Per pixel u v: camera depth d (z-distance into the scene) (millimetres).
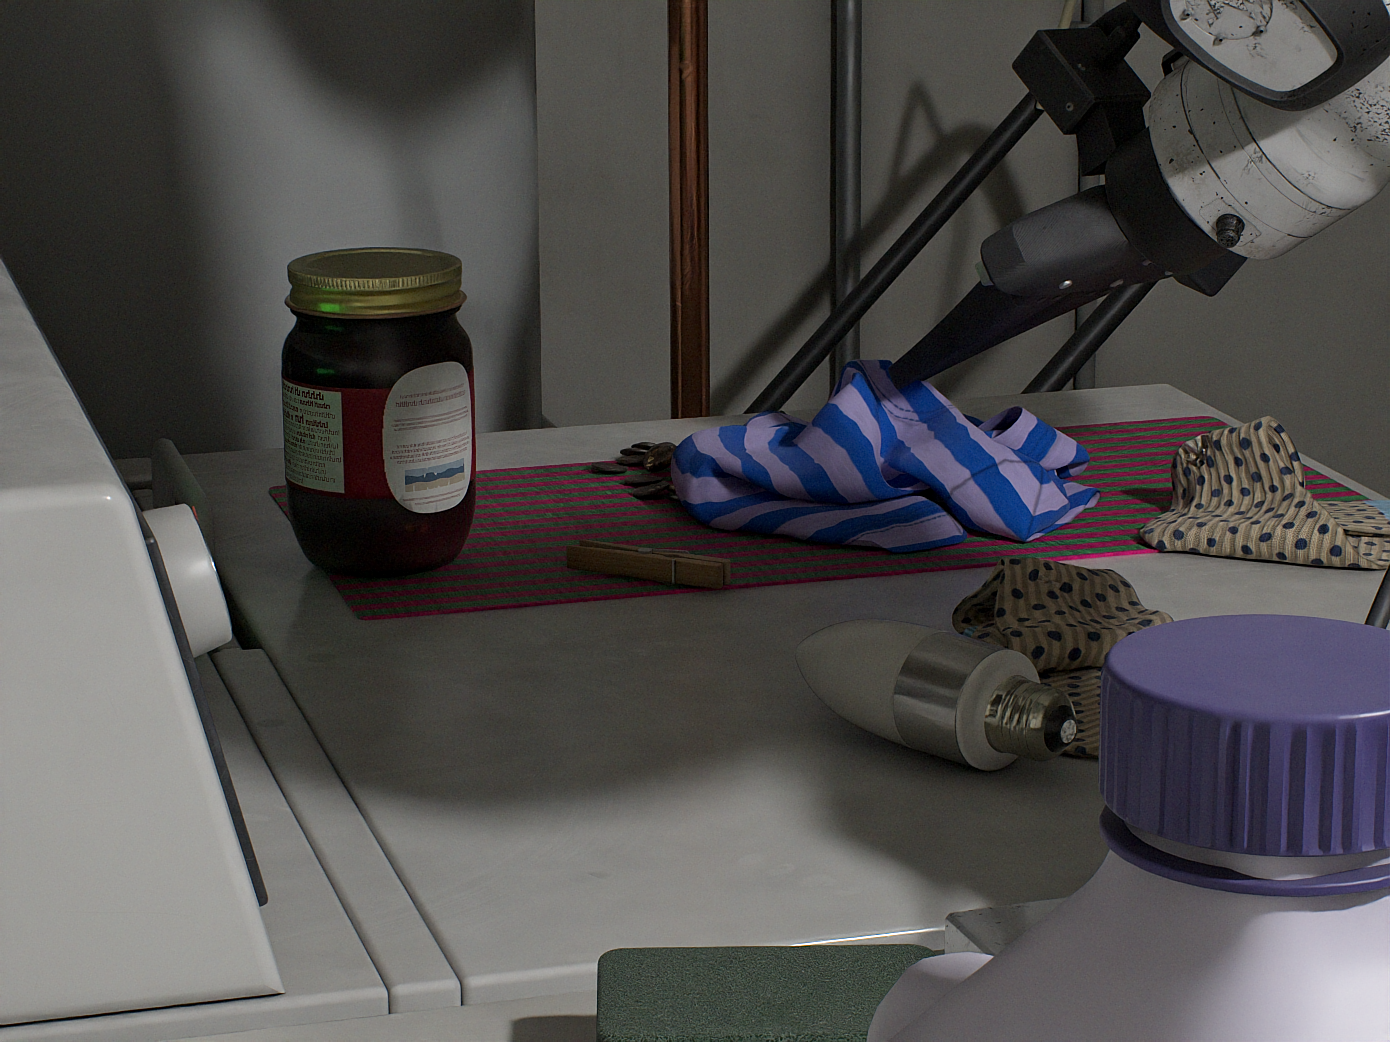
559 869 1140
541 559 1497
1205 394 3845
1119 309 2675
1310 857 425
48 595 985
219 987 1029
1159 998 433
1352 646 446
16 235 1733
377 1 1779
